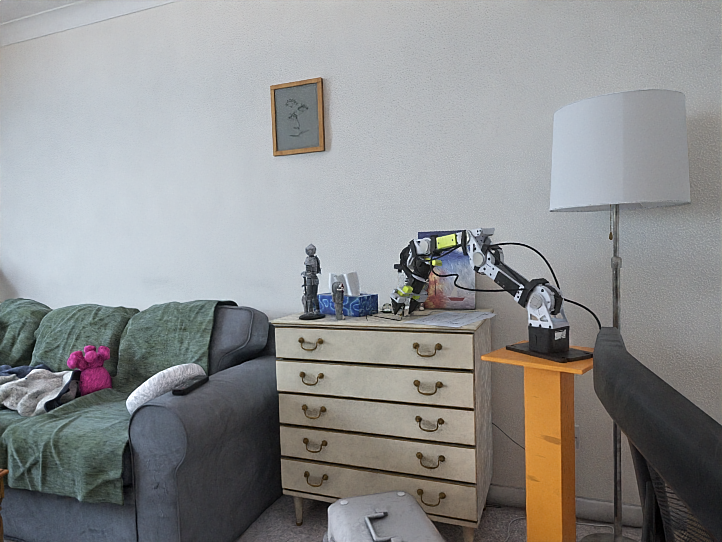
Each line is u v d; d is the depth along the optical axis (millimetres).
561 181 1583
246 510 1925
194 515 1654
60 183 2880
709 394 1769
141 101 2626
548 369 1260
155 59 2575
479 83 1991
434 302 2040
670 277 1791
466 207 2040
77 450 1681
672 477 208
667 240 1787
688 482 196
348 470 1798
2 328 2597
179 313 2236
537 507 1392
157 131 2600
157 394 1782
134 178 2676
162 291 2654
